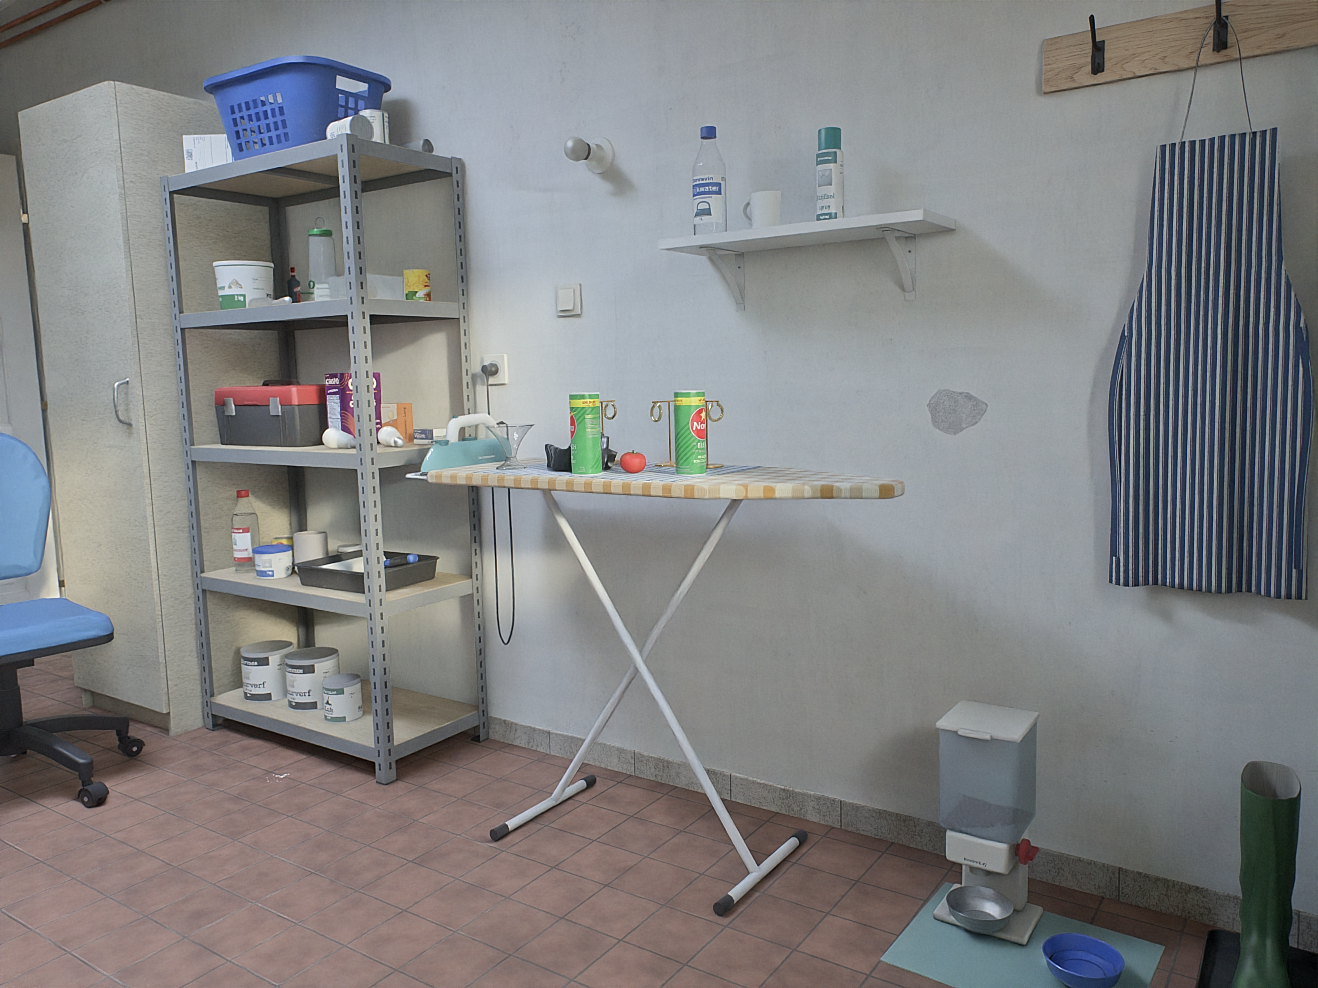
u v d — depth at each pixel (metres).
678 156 2.445
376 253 3.099
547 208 2.695
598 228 2.606
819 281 2.270
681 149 2.438
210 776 2.809
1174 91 1.835
